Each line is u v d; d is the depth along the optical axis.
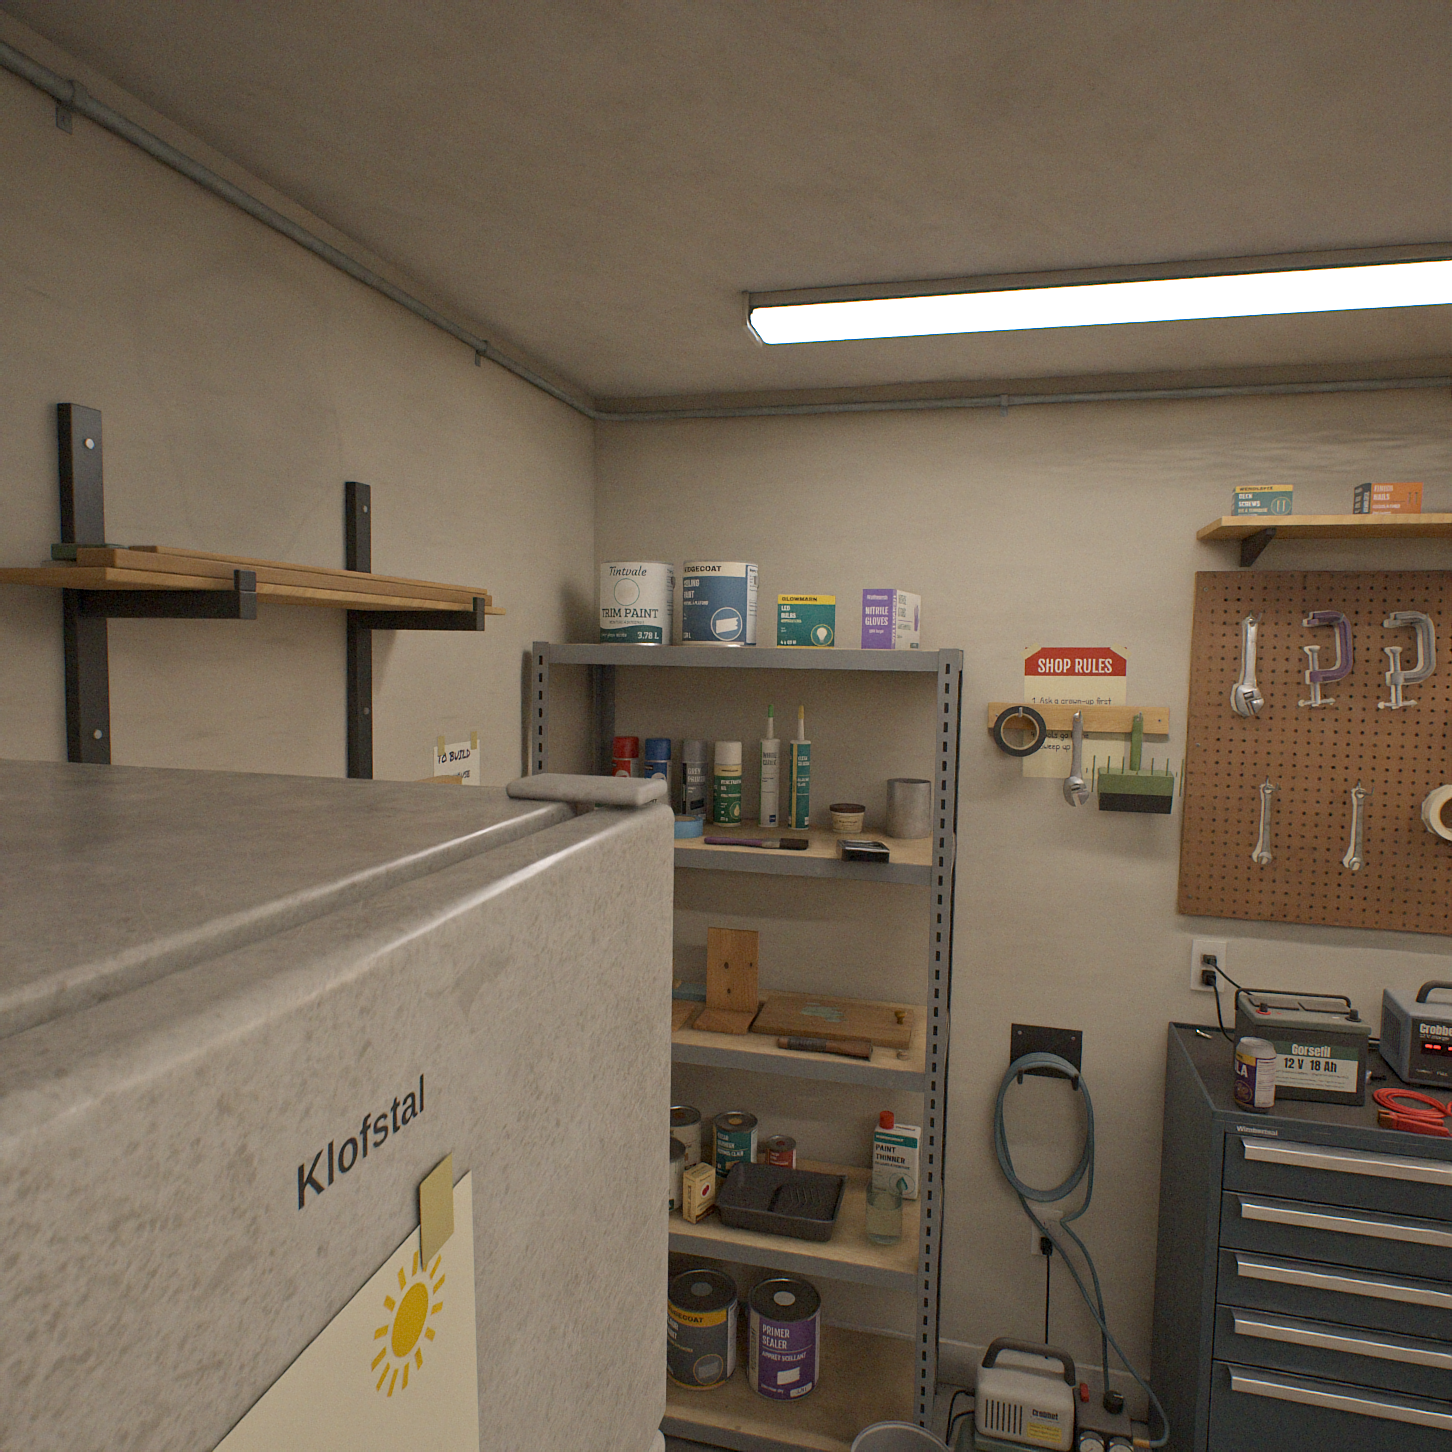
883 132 1.205
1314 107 1.134
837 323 1.724
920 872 1.978
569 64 1.077
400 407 1.696
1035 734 2.302
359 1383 0.363
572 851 0.551
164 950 0.353
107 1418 0.259
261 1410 0.313
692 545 2.477
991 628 2.312
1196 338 1.955
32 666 1.059
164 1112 0.273
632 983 0.642
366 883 0.467
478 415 1.952
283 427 1.419
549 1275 0.530
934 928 1.976
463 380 1.892
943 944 1.974
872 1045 2.100
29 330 1.042
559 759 2.384
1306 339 1.948
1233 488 2.166
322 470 1.505
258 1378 0.314
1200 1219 1.871
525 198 1.400
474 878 0.471
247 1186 0.306
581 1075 0.564
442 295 1.793
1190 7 0.964
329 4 0.983
